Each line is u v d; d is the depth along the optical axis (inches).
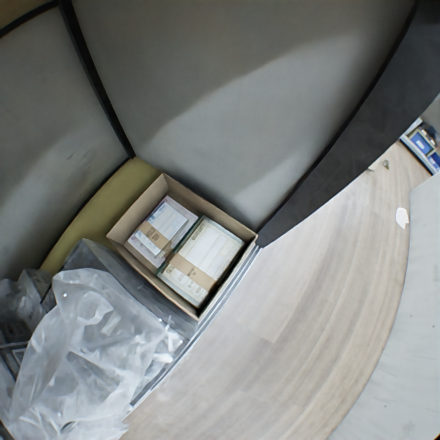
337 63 3.39
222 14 3.85
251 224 17.70
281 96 5.79
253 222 17.02
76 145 14.78
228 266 16.81
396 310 17.16
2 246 10.14
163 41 6.02
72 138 13.84
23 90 6.45
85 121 14.07
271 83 5.56
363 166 4.88
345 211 24.40
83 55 8.59
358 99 3.84
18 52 3.97
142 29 5.65
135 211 16.98
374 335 16.05
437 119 25.52
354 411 9.95
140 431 10.53
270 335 17.53
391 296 18.31
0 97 4.91
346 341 16.34
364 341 15.91
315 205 8.36
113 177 21.86
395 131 3.13
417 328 11.10
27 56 4.87
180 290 15.76
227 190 15.21
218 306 16.25
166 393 13.98
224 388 14.63
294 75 4.72
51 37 5.39
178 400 13.63
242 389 14.53
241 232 16.81
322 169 6.41
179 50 6.20
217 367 15.88
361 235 22.75
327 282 20.02
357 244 22.15
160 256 17.00
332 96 4.44
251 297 19.49
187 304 14.66
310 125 6.01
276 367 15.70
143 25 5.40
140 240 17.17
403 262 20.55
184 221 18.13
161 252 17.17
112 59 8.68
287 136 7.24
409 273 18.74
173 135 13.22
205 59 6.10
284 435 10.45
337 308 18.47
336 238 22.55
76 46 7.54
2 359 3.00
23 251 13.24
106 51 8.11
